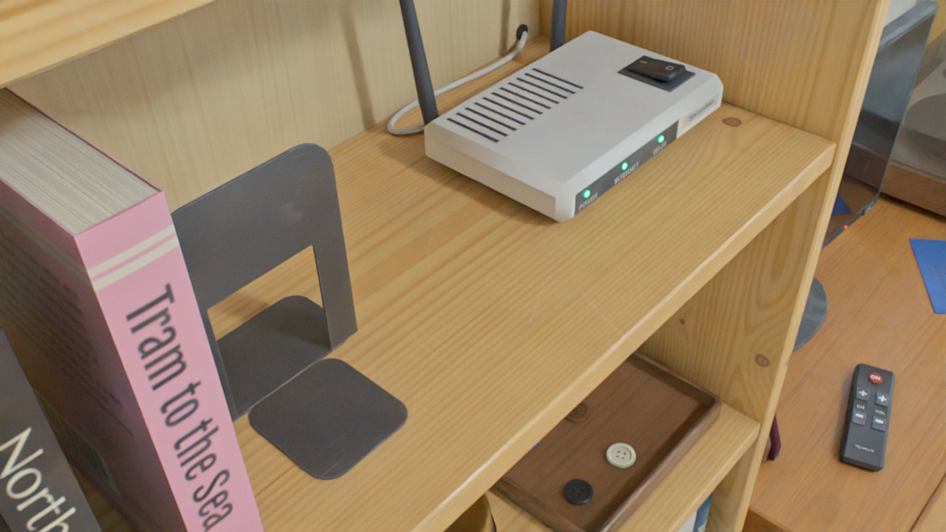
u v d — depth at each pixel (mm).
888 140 1215
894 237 1352
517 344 494
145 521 383
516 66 736
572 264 544
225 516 347
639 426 825
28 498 272
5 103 304
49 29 187
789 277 728
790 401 1113
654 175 613
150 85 519
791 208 694
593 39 694
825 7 598
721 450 810
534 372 477
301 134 623
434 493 421
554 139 587
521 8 748
